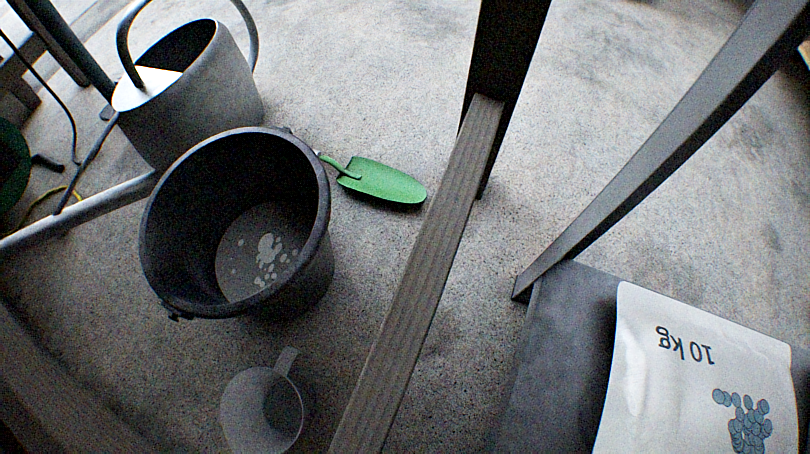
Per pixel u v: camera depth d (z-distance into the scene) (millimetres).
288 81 674
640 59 730
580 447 293
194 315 285
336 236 524
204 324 465
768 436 200
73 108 690
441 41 726
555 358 333
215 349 450
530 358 334
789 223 531
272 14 798
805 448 255
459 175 308
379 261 507
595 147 599
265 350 451
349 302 481
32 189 580
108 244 519
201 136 482
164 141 440
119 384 419
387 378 237
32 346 279
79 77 687
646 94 672
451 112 629
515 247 515
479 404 422
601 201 256
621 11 834
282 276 299
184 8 858
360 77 673
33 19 498
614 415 263
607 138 609
